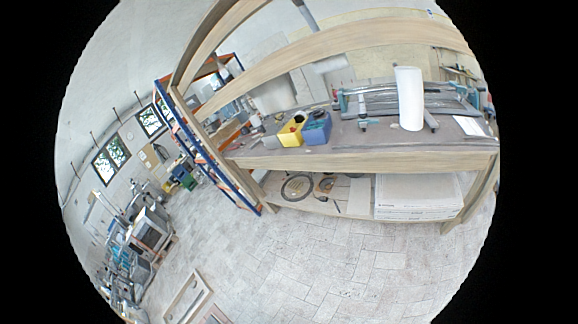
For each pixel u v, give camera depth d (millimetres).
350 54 1623
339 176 1002
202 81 3712
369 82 1754
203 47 354
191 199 2466
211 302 683
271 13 1578
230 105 3213
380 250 616
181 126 799
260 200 1245
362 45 186
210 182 2658
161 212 1908
